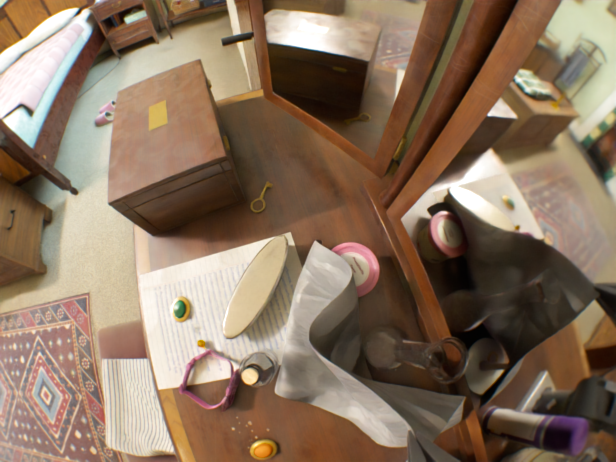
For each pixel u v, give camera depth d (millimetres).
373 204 375
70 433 717
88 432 741
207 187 332
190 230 385
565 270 110
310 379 287
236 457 247
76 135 1555
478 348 205
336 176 421
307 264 323
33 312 983
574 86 78
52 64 1074
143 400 500
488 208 171
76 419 761
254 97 509
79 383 851
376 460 242
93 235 1197
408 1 149
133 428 445
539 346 131
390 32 184
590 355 85
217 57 1840
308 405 281
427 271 279
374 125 288
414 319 324
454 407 142
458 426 237
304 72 306
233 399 278
